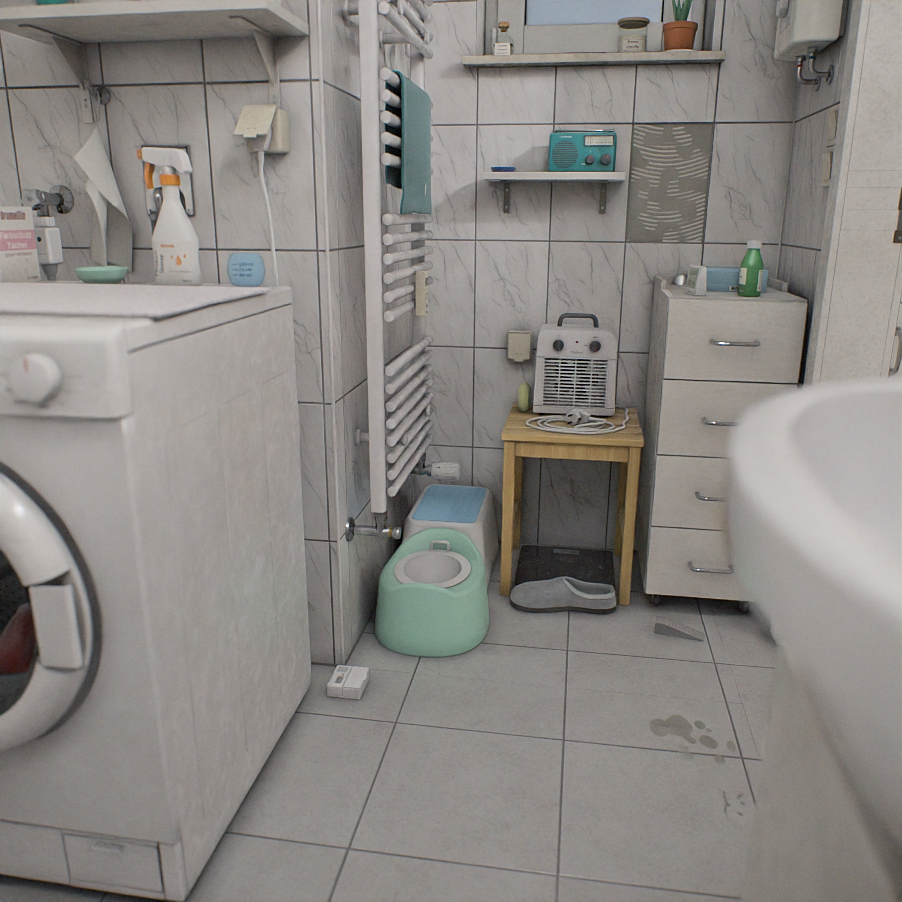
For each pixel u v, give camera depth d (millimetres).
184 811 1117
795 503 357
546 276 2201
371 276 1572
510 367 2289
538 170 2126
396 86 1560
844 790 542
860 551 306
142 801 1080
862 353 1655
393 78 1505
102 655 1020
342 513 1699
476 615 1842
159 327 984
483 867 1223
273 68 1428
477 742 1515
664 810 1343
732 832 1295
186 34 1399
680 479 1876
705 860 1238
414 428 1895
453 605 1787
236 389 1221
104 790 1085
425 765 1450
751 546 374
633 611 2021
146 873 1122
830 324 1649
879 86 1514
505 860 1236
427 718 1586
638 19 2005
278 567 1434
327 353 1568
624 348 2222
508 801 1362
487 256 2211
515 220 2172
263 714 1396
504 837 1283
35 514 951
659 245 2131
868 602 278
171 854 1104
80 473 949
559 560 2263
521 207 2160
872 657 277
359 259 1730
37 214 1507
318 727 1556
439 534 2026
